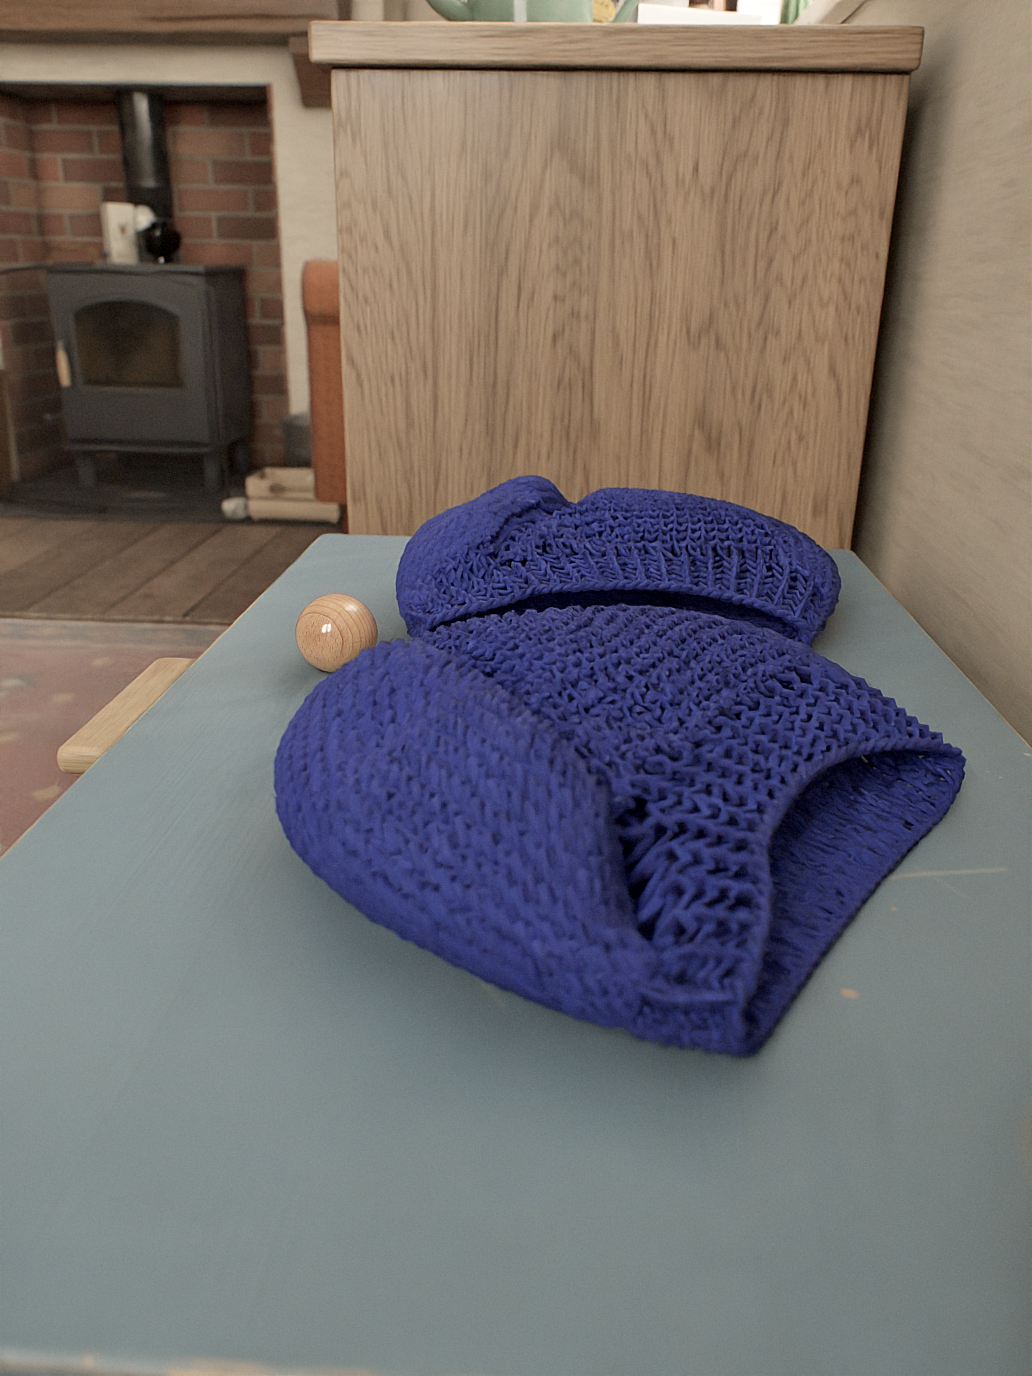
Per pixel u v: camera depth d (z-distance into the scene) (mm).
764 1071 279
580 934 276
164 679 539
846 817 400
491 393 836
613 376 826
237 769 439
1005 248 630
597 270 800
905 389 817
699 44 734
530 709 364
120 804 409
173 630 1973
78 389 2755
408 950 326
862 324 802
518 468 855
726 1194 242
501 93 763
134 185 3029
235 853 377
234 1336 208
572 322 814
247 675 538
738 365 818
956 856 383
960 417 695
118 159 3230
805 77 748
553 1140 256
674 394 828
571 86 759
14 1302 214
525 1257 226
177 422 3056
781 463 842
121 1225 231
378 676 360
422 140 776
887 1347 208
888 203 773
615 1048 286
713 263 794
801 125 759
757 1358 206
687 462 846
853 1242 231
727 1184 245
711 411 831
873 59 731
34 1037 287
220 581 2300
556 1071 278
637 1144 255
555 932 279
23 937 328
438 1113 263
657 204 782
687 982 276
